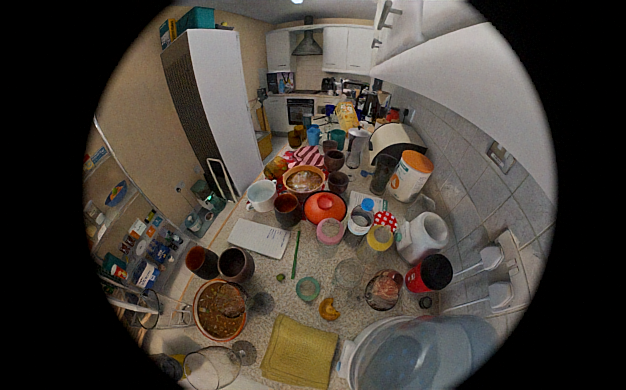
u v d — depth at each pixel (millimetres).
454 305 197
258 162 1829
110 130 318
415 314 242
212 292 237
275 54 1828
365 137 559
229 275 277
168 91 729
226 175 1300
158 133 788
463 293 189
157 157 841
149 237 663
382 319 231
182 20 328
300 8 1064
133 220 634
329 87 2289
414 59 102
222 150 1170
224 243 374
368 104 991
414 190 453
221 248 361
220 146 1132
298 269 342
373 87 1855
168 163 980
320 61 2035
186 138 1128
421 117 597
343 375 137
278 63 1949
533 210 76
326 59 1783
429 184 489
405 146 535
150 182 806
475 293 155
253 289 294
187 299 233
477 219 221
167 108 794
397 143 540
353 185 567
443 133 407
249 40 1354
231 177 1381
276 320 230
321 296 295
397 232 380
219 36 617
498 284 100
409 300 271
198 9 312
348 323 247
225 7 653
